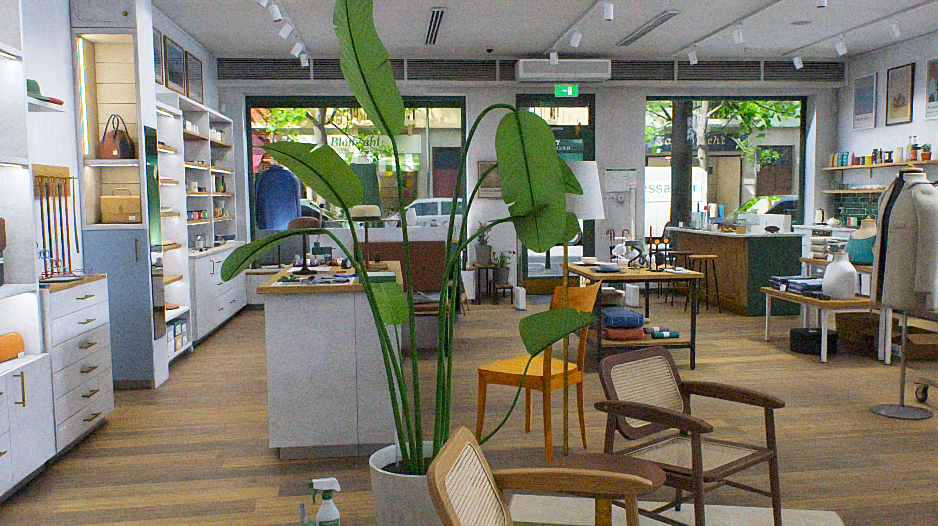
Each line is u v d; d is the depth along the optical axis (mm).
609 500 2671
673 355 6967
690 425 2828
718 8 8092
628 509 2258
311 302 4227
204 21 8413
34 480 4020
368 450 4348
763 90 11316
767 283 9113
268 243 3044
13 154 4018
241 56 10327
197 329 7557
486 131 10983
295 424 4277
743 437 4596
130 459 4330
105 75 6036
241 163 10700
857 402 5334
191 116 8595
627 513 2263
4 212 4039
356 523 3442
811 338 6928
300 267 5337
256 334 8301
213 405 5449
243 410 5311
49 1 5317
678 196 14918
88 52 5889
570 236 3048
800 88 11366
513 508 3572
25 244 4063
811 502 3618
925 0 7855
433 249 7320
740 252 9256
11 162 3844
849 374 6160
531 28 8951
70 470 4164
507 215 11116
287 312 4219
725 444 3235
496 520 2190
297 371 4253
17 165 3954
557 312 2794
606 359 3197
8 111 3998
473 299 10941
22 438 3832
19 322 4094
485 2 7731
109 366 5027
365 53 2641
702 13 8307
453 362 6778
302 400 4269
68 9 5633
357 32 2632
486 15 8285
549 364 4142
